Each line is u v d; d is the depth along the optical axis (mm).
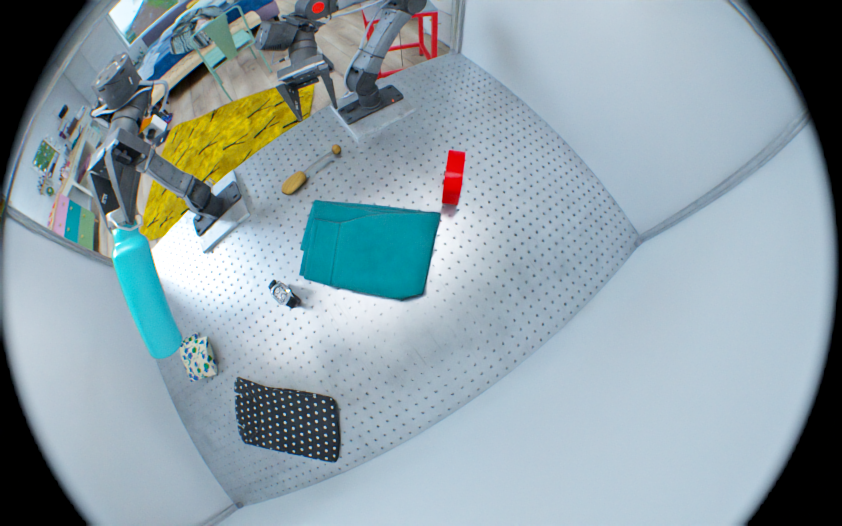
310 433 554
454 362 601
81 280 366
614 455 148
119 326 491
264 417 565
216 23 1111
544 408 324
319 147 746
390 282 624
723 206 282
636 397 192
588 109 573
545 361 492
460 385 588
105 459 176
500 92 788
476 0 575
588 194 690
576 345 445
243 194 721
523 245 660
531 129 745
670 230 494
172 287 660
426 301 635
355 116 738
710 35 126
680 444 96
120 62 114
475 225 675
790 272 61
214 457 531
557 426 259
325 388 592
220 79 1906
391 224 653
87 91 1304
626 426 168
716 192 325
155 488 272
